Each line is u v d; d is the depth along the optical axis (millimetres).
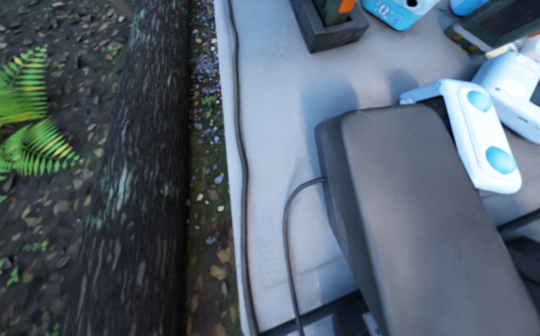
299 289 152
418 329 70
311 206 179
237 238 168
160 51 804
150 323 456
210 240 685
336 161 122
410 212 88
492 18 215
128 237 497
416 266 79
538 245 151
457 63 257
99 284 447
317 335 141
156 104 689
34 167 756
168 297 504
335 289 152
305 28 245
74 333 413
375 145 102
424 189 92
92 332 412
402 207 88
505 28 210
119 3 1039
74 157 798
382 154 100
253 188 186
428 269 78
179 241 585
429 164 97
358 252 95
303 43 273
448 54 265
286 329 145
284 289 152
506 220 175
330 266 160
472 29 244
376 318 79
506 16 204
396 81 244
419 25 291
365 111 112
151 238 520
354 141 103
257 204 180
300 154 201
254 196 183
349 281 155
